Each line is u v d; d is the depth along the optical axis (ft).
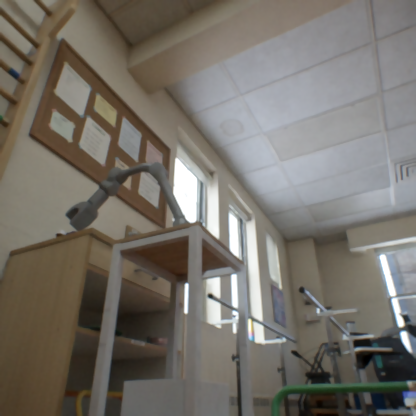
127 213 7.686
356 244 18.834
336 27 9.151
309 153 13.621
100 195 5.267
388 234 18.278
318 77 10.531
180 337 5.579
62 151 6.310
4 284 4.677
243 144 13.195
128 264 4.829
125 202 7.717
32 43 5.981
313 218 18.324
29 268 4.571
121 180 5.448
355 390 2.620
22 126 5.738
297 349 17.273
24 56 5.700
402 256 26.605
